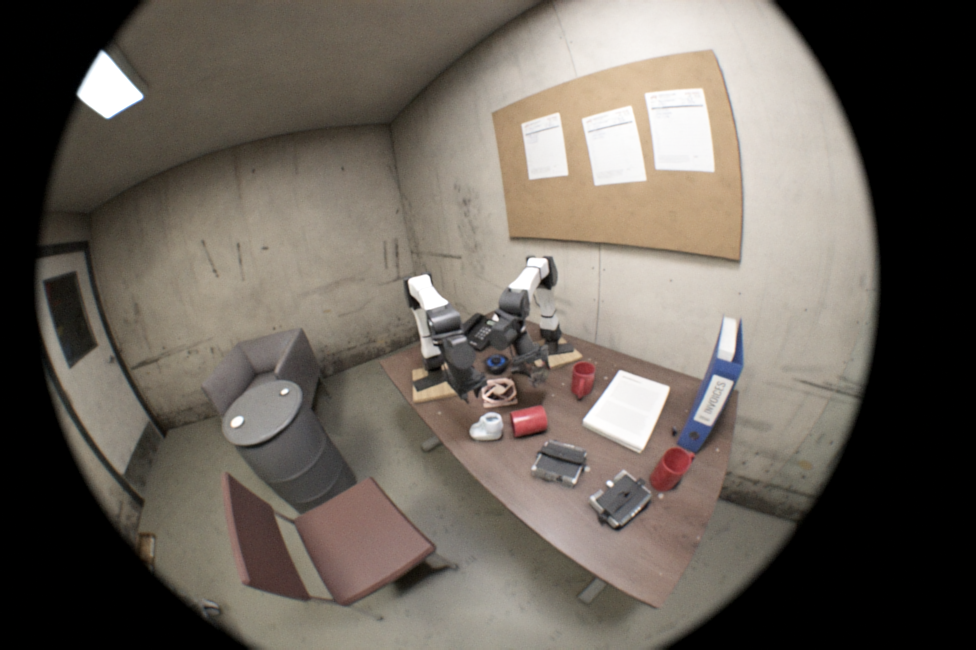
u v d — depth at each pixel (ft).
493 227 4.869
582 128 2.651
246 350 5.061
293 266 6.424
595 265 3.284
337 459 3.340
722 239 1.651
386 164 7.501
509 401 2.648
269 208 5.722
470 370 2.014
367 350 8.180
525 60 2.910
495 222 4.779
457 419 2.550
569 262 3.656
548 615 1.055
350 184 6.986
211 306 5.017
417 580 1.860
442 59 3.911
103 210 1.961
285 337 5.474
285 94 3.563
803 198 0.692
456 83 4.295
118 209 2.436
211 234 4.785
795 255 0.916
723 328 1.437
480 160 4.563
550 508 1.363
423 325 2.808
